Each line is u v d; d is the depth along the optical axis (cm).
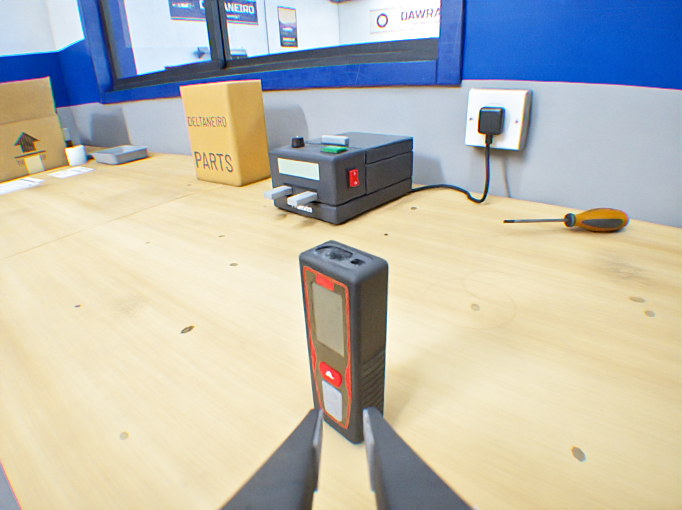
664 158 45.3
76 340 30.1
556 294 33.6
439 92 60.7
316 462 10.3
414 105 64.3
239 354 28.1
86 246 49.3
